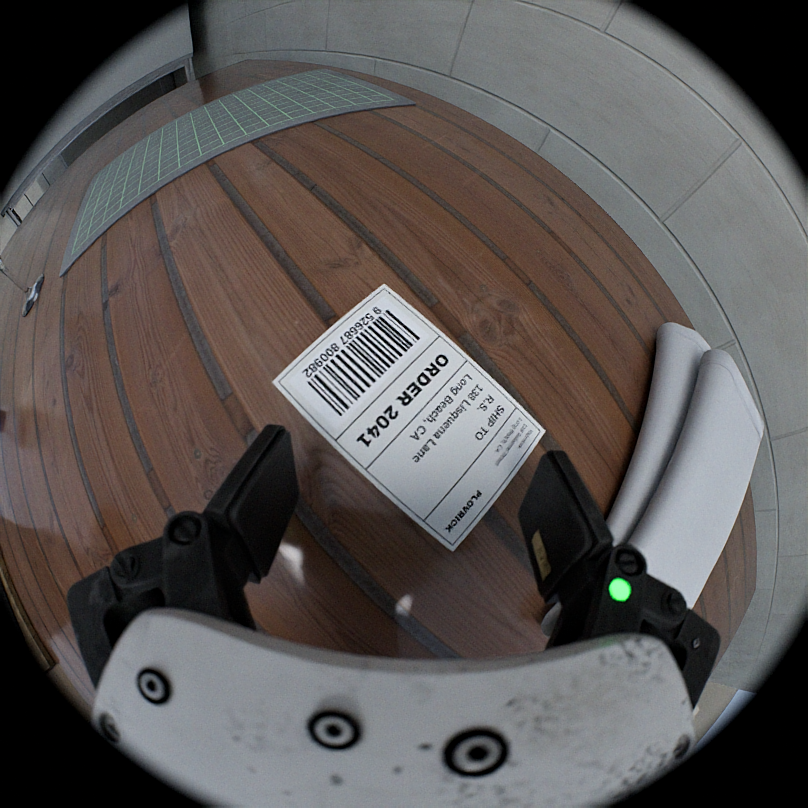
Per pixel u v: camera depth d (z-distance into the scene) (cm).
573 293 17.2
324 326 14.0
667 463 12.4
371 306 14.6
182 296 13.3
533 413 14.5
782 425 16.5
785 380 14.5
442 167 18.8
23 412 8.3
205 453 11.7
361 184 17.0
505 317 15.7
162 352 12.4
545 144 28.3
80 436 10.1
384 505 12.5
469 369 14.5
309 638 10.3
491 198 18.4
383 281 15.1
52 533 7.3
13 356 8.4
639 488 12.4
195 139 17.3
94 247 12.9
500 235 17.4
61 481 8.8
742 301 18.1
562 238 18.6
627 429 15.3
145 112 21.9
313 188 16.4
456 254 16.3
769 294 13.1
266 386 12.9
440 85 29.4
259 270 14.3
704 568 9.0
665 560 9.6
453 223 17.0
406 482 12.8
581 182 29.2
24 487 6.9
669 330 15.6
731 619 12.7
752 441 9.6
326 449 12.7
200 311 13.3
